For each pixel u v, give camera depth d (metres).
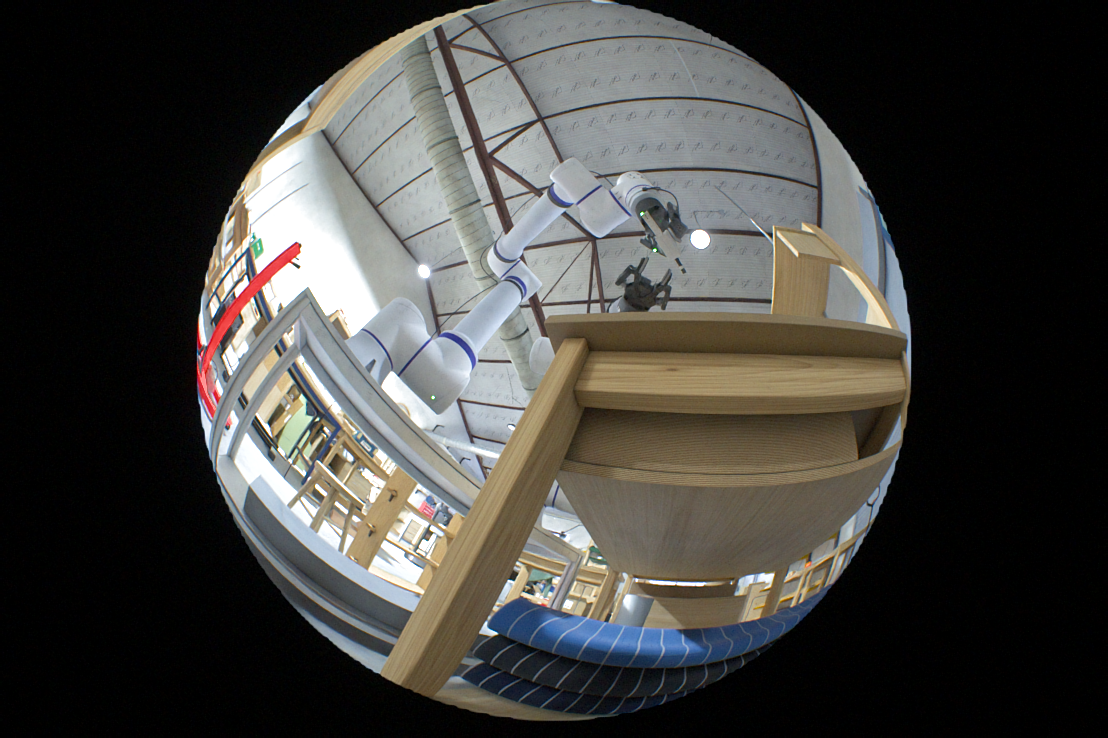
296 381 2.284
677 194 3.891
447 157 2.323
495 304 1.038
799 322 0.302
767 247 3.797
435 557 1.565
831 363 0.281
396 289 6.487
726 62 1.135
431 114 1.949
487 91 2.865
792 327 0.310
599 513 0.471
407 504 1.264
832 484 0.214
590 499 0.437
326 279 4.586
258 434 1.318
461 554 0.237
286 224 3.173
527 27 1.510
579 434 0.472
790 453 0.299
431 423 7.672
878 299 0.252
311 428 2.869
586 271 5.573
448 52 1.326
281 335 0.394
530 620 0.342
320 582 0.283
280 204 2.774
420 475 0.878
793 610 0.157
